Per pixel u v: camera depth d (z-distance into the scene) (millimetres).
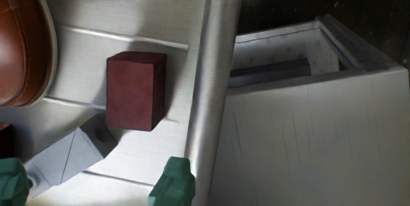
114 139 493
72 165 464
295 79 562
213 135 456
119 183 513
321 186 553
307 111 527
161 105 456
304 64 1080
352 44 715
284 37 1157
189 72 457
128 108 424
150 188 506
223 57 427
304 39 1150
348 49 674
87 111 492
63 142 458
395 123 513
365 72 524
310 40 1148
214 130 455
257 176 564
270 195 569
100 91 482
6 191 256
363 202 549
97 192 522
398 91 502
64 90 489
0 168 270
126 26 454
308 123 531
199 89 440
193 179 272
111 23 456
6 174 270
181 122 476
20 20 419
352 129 524
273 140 546
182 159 274
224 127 552
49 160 467
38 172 477
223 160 566
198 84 441
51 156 465
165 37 450
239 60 1197
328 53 1150
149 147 492
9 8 406
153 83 415
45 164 470
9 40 422
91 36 464
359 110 516
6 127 501
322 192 555
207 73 432
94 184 520
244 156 559
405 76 495
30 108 504
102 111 489
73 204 533
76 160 462
